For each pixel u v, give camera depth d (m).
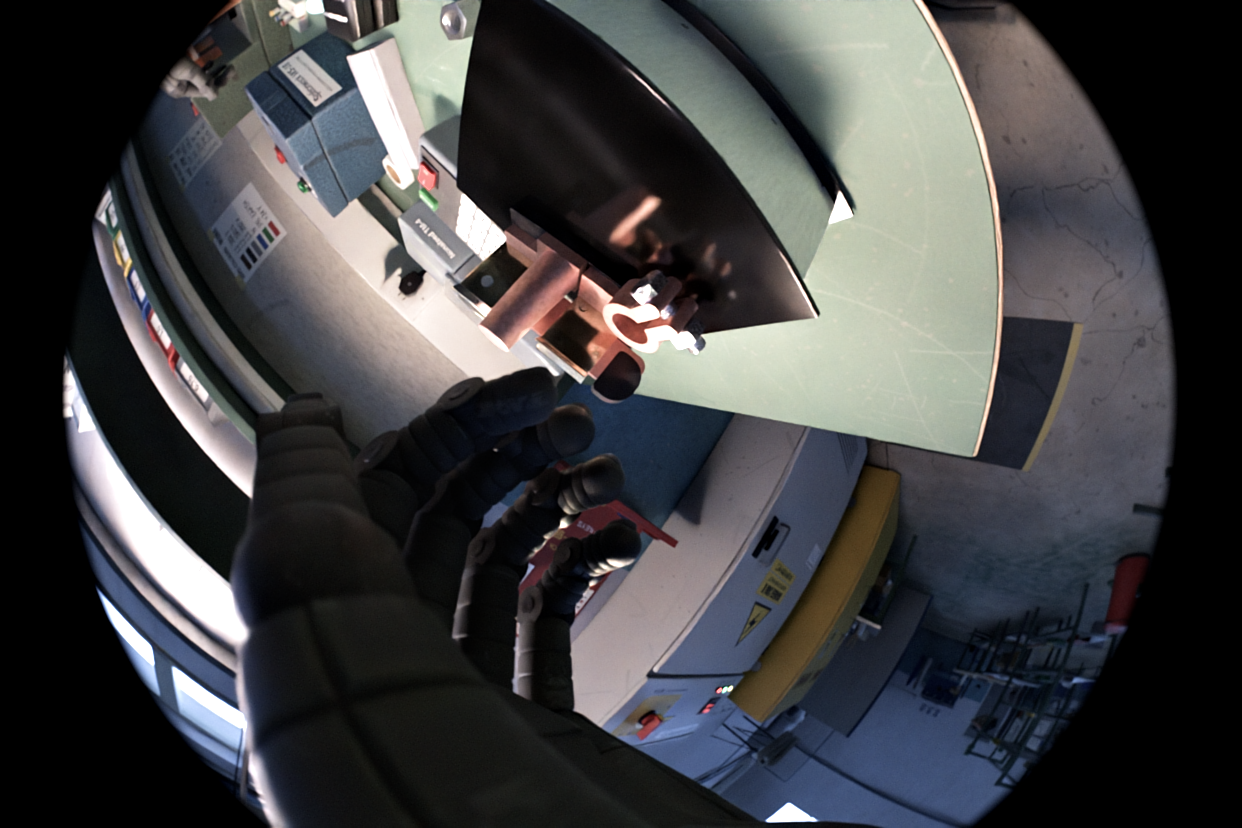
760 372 0.273
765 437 0.996
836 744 3.289
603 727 0.608
